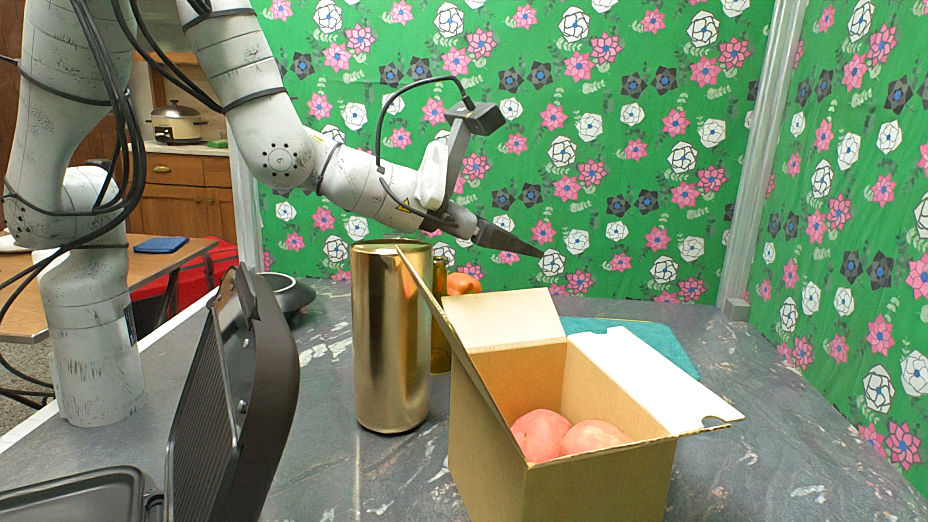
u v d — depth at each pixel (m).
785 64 0.989
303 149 0.548
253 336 0.384
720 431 0.741
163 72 0.485
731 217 1.119
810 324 0.884
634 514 0.483
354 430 0.711
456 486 0.618
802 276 0.916
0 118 3.209
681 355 0.936
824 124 0.880
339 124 1.129
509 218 1.159
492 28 1.048
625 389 0.540
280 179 0.547
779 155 1.019
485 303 0.653
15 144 0.569
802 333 0.906
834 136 0.851
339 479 0.623
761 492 0.630
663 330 1.031
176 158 2.891
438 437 0.704
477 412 0.529
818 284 0.869
